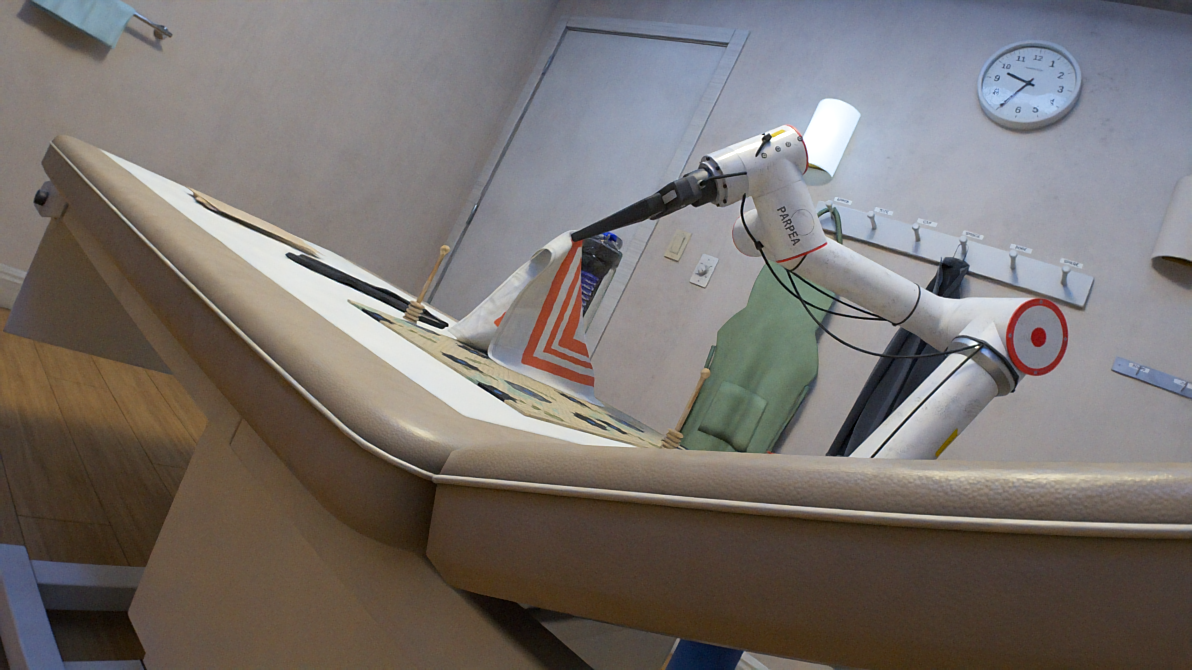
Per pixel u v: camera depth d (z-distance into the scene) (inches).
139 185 33.45
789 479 9.57
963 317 41.39
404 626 15.39
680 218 97.97
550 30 126.64
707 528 9.87
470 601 14.67
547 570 11.09
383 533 14.63
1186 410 59.54
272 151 97.92
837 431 77.45
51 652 29.75
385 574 16.18
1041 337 37.58
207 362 19.21
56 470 51.26
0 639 31.82
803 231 37.34
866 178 84.58
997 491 8.12
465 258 120.35
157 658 28.29
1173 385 60.58
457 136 121.73
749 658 74.70
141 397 75.20
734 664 41.89
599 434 26.14
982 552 7.91
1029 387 68.05
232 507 28.10
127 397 73.03
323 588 23.61
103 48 76.66
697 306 92.13
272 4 90.39
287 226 103.69
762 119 95.48
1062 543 7.48
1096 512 7.41
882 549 8.54
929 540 8.28
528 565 11.32
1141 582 6.91
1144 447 60.73
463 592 14.89
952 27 83.99
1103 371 64.62
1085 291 66.99
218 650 25.96
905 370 72.00
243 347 18.30
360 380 16.26
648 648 28.08
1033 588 7.50
